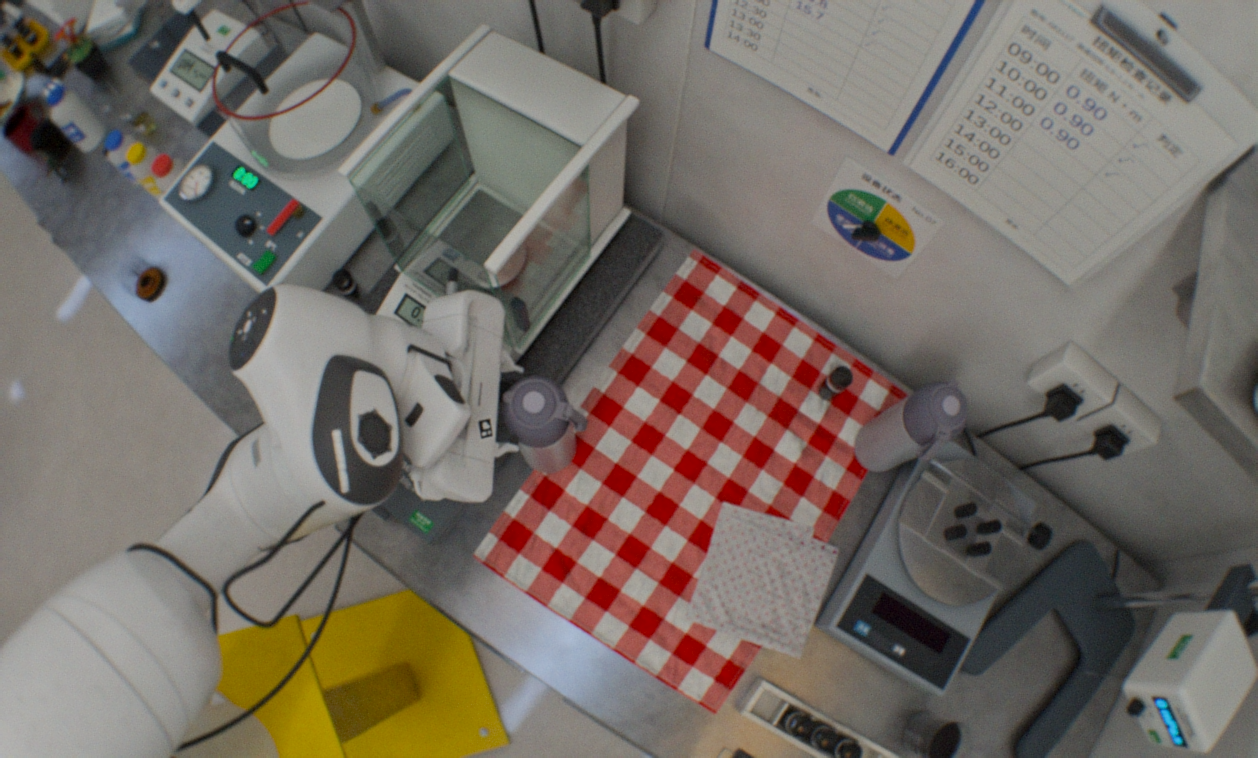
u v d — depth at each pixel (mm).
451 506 860
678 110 826
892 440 801
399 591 1692
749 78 702
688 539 904
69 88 1152
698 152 881
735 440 941
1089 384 673
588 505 916
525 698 1621
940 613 807
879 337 979
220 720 747
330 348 498
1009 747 810
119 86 1142
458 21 925
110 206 1055
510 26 869
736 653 861
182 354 973
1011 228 609
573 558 896
